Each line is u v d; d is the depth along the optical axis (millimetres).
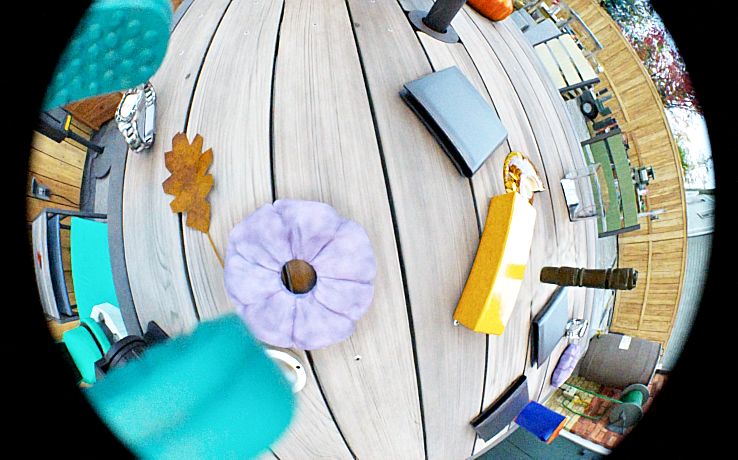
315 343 112
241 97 150
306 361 133
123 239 99
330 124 167
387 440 129
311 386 129
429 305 166
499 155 215
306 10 183
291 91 162
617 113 1857
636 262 1687
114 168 99
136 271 99
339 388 134
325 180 159
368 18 204
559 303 198
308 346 111
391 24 211
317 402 126
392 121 183
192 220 125
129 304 88
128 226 102
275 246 118
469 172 191
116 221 96
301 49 172
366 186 167
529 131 249
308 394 126
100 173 485
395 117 185
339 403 130
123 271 92
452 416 152
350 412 130
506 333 185
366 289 126
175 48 130
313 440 113
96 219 470
